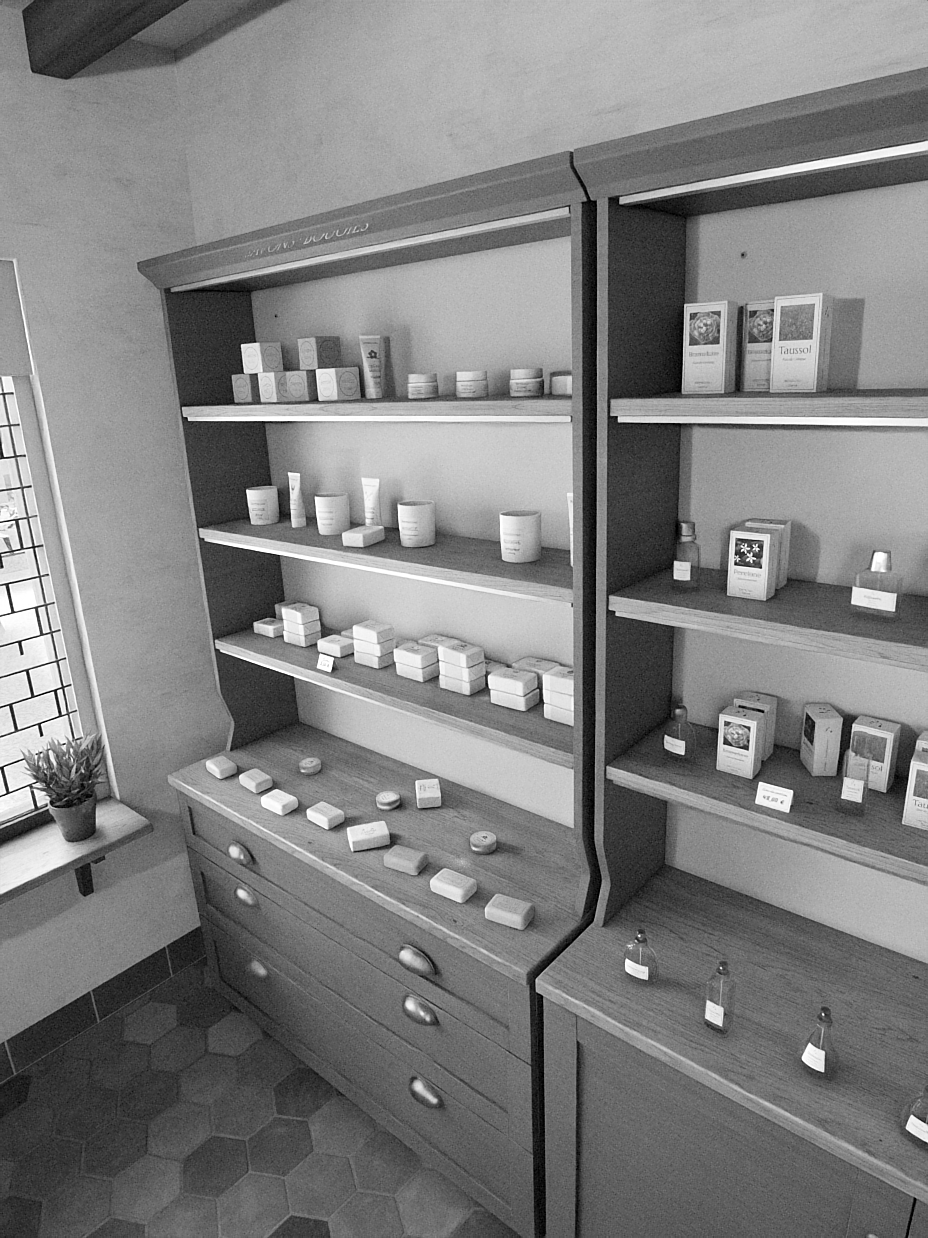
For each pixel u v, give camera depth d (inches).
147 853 94.33
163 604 90.82
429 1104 66.15
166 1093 82.97
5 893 74.32
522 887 63.11
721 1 46.69
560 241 57.05
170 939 98.71
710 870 62.38
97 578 84.41
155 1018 93.20
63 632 84.37
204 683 96.69
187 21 74.55
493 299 62.13
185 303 76.21
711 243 50.15
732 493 53.51
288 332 79.09
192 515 81.09
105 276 79.81
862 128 34.42
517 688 63.08
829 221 45.42
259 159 76.63
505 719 62.13
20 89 70.99
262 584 88.53
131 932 94.30
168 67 80.90
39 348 76.20
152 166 81.48
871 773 49.23
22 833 84.15
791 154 36.93
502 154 59.15
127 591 87.24
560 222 50.91
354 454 77.26
